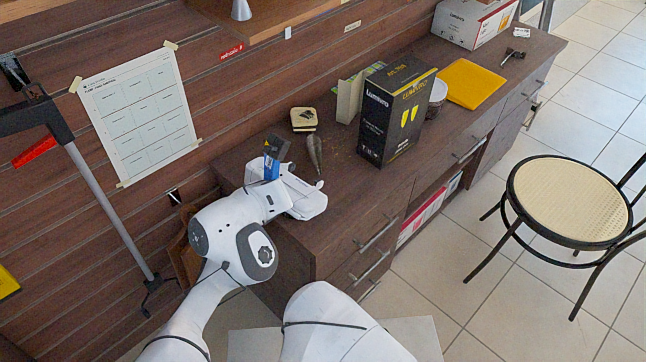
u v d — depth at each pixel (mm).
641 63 2875
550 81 2697
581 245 1313
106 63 822
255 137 1257
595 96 2605
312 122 1249
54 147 838
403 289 1693
